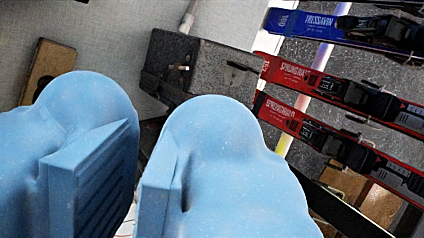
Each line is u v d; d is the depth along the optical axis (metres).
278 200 0.066
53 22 0.216
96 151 0.068
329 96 0.851
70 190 0.060
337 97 0.779
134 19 0.246
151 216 0.061
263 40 1.222
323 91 0.821
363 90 0.749
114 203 0.087
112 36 0.242
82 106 0.077
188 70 0.202
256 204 0.062
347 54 1.778
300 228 0.056
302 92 0.989
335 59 1.734
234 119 0.079
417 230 2.237
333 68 1.753
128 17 0.243
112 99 0.083
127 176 0.093
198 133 0.076
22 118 0.078
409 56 0.690
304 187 0.898
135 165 0.097
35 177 0.064
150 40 0.254
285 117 1.009
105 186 0.076
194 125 0.077
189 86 0.201
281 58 1.087
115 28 0.241
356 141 0.783
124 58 0.253
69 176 0.059
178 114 0.084
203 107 0.081
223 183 0.068
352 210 0.764
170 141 0.077
